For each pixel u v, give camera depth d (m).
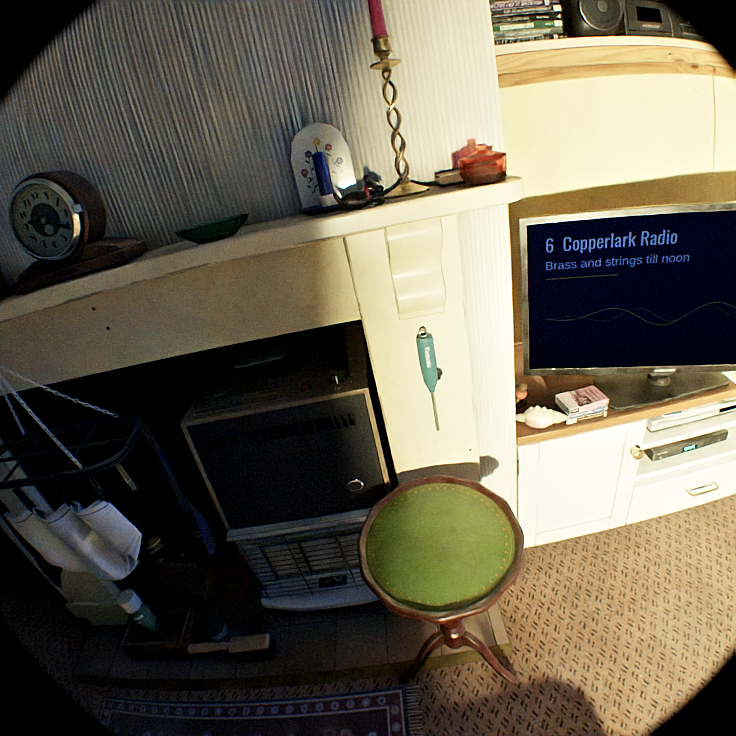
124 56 0.569
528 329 1.037
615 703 0.822
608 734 0.761
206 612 1.258
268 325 0.772
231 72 0.598
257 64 0.596
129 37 0.556
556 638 1.004
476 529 0.783
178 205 0.691
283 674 1.048
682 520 1.213
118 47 0.561
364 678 1.012
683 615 0.958
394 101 0.586
